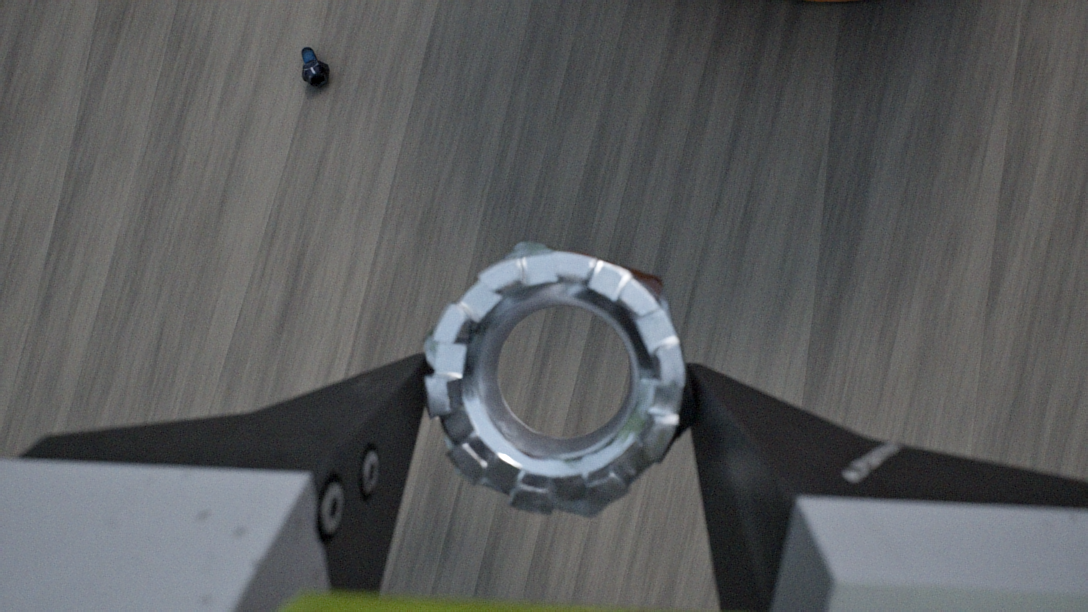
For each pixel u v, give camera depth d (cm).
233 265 30.3
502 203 30.3
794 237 30.1
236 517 6.5
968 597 5.8
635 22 30.6
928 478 7.5
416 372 12.0
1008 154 30.1
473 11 30.8
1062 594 5.7
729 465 9.4
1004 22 30.4
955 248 30.0
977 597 5.8
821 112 30.3
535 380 29.9
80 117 30.7
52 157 30.7
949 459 8.1
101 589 5.6
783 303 29.9
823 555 6.1
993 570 5.9
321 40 30.8
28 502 6.6
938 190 30.1
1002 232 30.0
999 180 30.1
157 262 30.4
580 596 29.4
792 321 29.9
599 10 30.7
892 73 30.4
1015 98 30.3
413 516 29.7
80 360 30.2
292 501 6.7
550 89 30.5
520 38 30.7
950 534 6.3
